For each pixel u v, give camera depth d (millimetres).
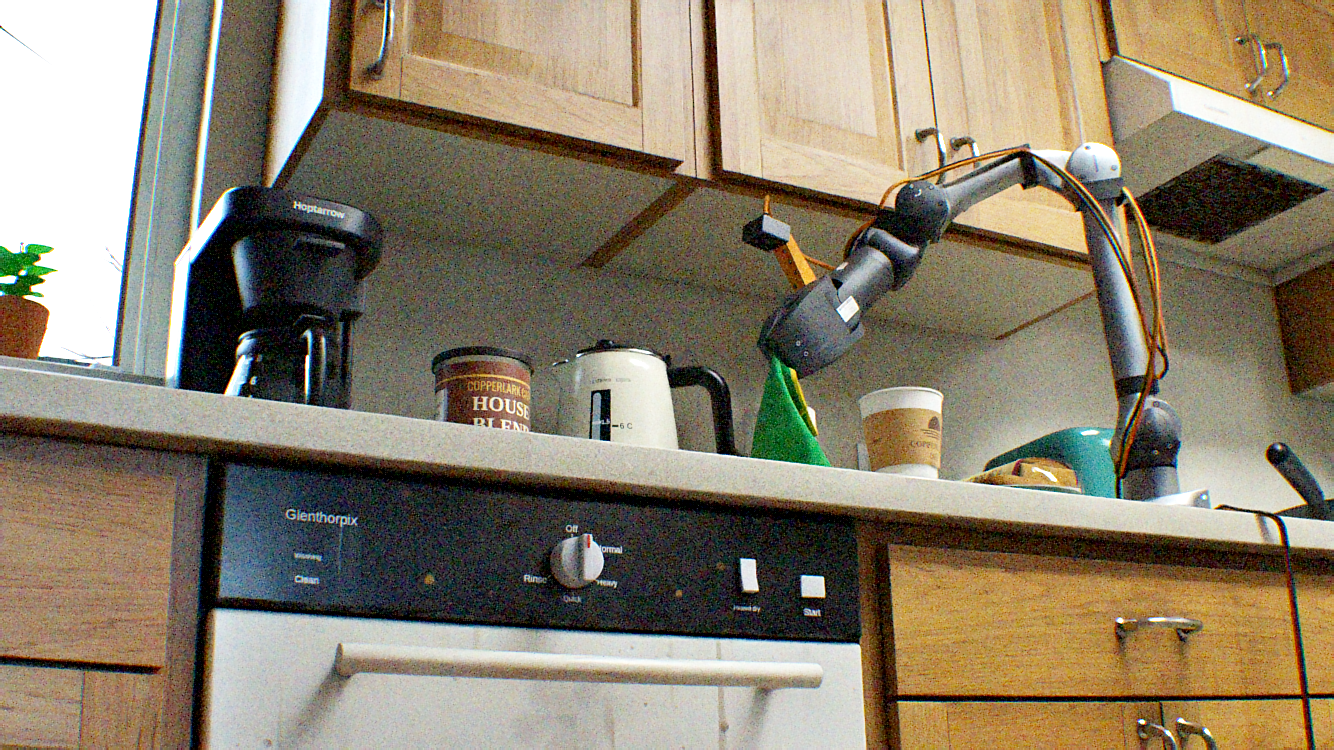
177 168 1863
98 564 1010
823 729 1266
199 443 1066
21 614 973
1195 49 2346
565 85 1694
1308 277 2706
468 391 1384
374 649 1036
